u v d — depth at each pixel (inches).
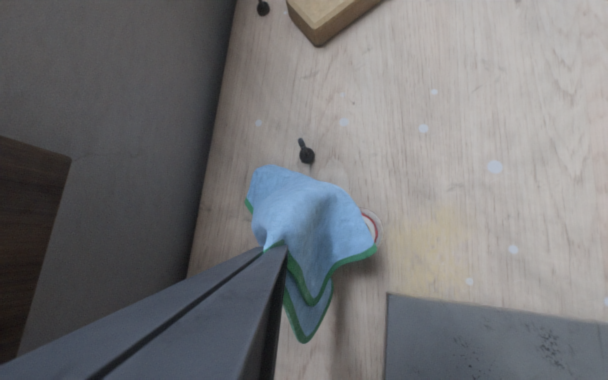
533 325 7.93
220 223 10.96
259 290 2.24
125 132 8.18
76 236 6.93
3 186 4.81
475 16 10.75
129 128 8.32
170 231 10.65
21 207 5.10
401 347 8.45
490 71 10.18
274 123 11.44
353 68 11.29
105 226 7.74
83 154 6.94
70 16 6.38
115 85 7.72
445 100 10.28
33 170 5.25
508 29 10.39
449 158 9.81
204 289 2.36
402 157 10.13
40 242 5.47
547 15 10.22
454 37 10.73
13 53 5.38
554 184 9.00
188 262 12.07
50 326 6.47
